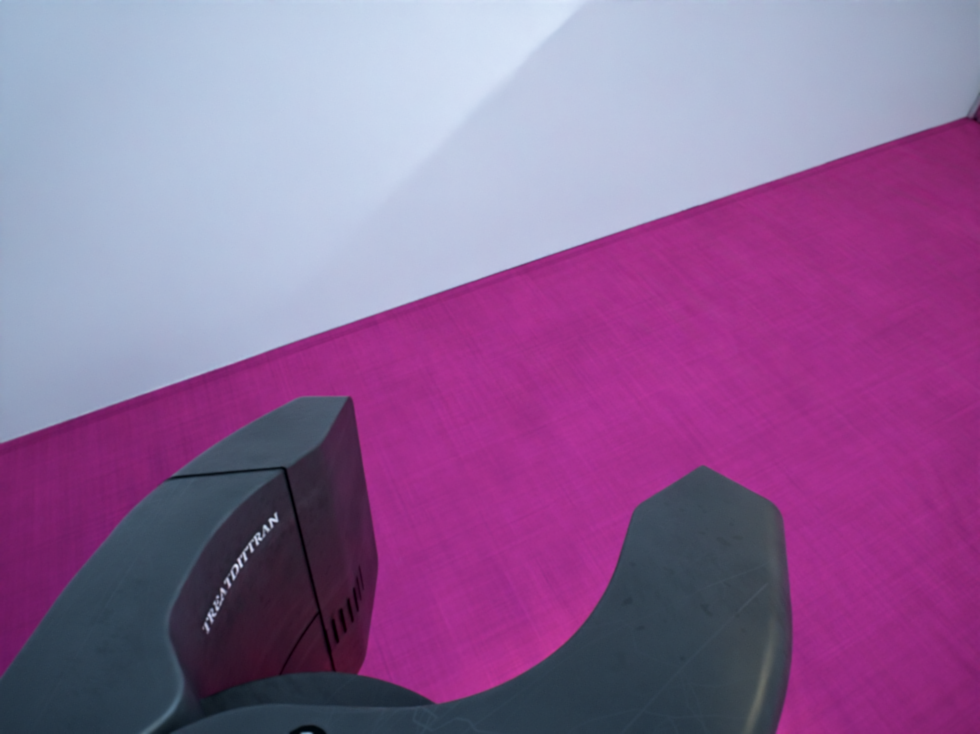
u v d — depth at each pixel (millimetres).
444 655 331
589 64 431
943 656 320
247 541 102
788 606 86
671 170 542
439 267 502
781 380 447
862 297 501
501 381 456
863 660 321
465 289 524
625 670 72
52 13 283
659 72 462
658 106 484
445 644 334
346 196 420
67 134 320
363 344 485
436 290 518
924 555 357
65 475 414
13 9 276
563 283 524
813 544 364
